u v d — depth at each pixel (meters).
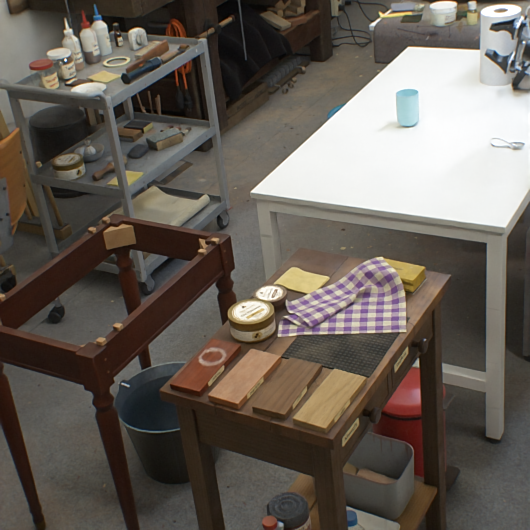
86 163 3.768
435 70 3.451
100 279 3.899
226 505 2.737
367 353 1.957
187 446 2.007
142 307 2.356
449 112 3.116
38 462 2.985
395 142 2.965
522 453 2.791
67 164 3.615
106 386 2.258
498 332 2.632
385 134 3.025
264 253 2.887
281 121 5.116
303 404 1.844
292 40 5.453
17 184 3.314
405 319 2.043
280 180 2.826
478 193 2.621
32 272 4.008
